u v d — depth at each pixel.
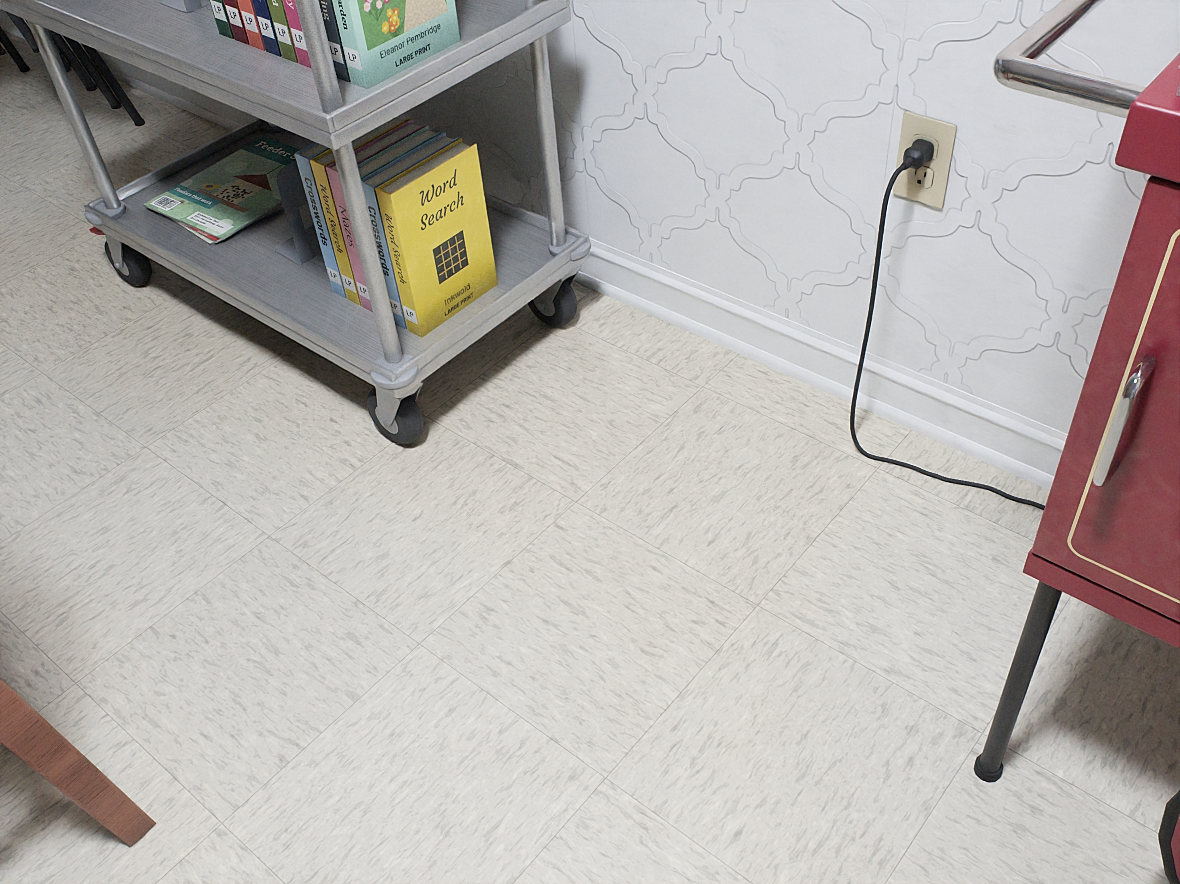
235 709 1.346
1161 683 1.294
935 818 1.191
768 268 1.647
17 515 1.611
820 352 1.668
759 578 1.443
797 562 1.459
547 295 1.797
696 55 1.508
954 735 1.261
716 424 1.661
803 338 1.672
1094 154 1.227
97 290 2.020
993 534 1.473
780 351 1.723
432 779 1.261
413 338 1.600
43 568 1.532
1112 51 1.153
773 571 1.450
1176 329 0.746
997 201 1.338
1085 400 0.825
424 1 1.351
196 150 2.011
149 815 1.250
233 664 1.395
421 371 1.552
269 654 1.402
